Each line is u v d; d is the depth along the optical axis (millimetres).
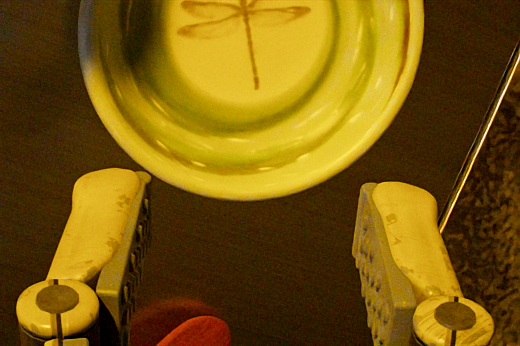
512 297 323
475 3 283
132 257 142
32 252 268
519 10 289
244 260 288
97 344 129
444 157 297
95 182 156
